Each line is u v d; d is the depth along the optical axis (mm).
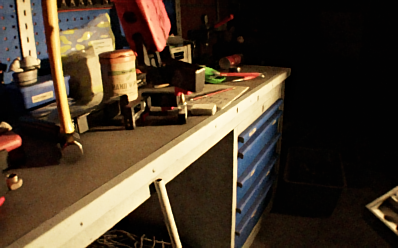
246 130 1077
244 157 1133
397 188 650
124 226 1419
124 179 513
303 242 1494
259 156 1285
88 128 737
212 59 1654
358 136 2288
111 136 706
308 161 2091
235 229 1201
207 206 1169
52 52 526
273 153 1547
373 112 3488
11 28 877
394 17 3529
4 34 859
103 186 491
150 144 652
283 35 4137
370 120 3214
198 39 1601
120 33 1353
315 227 1599
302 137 2387
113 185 494
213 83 1203
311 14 4162
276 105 1363
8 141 549
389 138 2371
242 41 2152
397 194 666
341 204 1778
